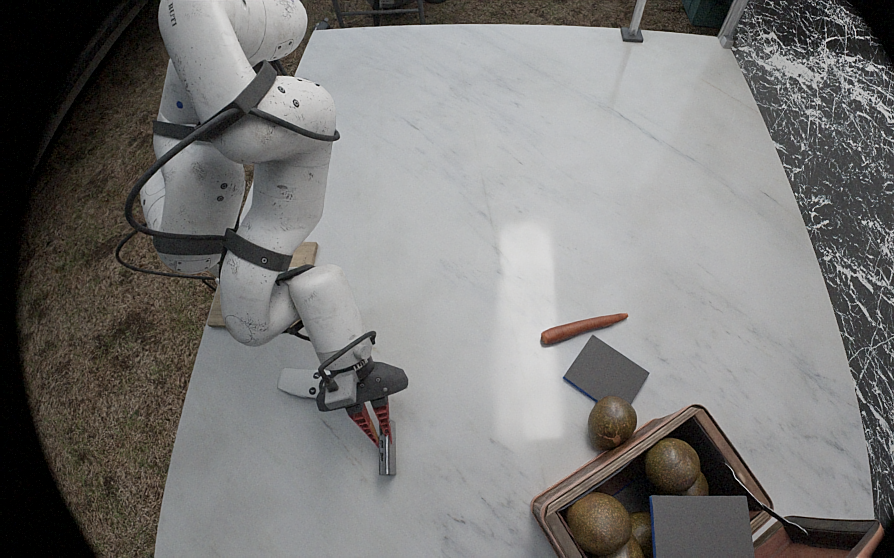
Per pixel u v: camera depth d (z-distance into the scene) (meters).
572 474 0.634
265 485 0.651
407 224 0.866
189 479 0.652
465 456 0.669
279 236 0.465
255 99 0.341
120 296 1.635
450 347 0.749
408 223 0.867
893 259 0.613
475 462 0.665
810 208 0.833
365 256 0.834
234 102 0.328
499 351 0.744
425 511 0.634
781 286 0.789
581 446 0.672
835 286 0.760
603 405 0.628
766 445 0.662
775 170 0.919
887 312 0.626
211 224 0.492
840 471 0.634
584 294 0.790
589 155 0.939
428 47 1.123
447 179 0.915
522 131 0.974
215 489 0.646
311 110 0.403
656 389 0.710
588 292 0.791
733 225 0.853
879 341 0.642
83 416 1.407
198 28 0.319
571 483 0.554
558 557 0.584
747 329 0.752
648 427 0.621
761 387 0.705
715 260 0.817
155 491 1.302
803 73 0.823
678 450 0.500
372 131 0.984
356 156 0.950
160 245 0.473
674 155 0.937
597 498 0.483
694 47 1.120
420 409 0.703
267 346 0.755
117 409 1.426
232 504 0.637
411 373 0.730
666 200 0.882
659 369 0.725
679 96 1.026
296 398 0.713
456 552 0.608
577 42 1.124
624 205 0.877
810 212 0.834
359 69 1.089
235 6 0.339
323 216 0.879
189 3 0.310
